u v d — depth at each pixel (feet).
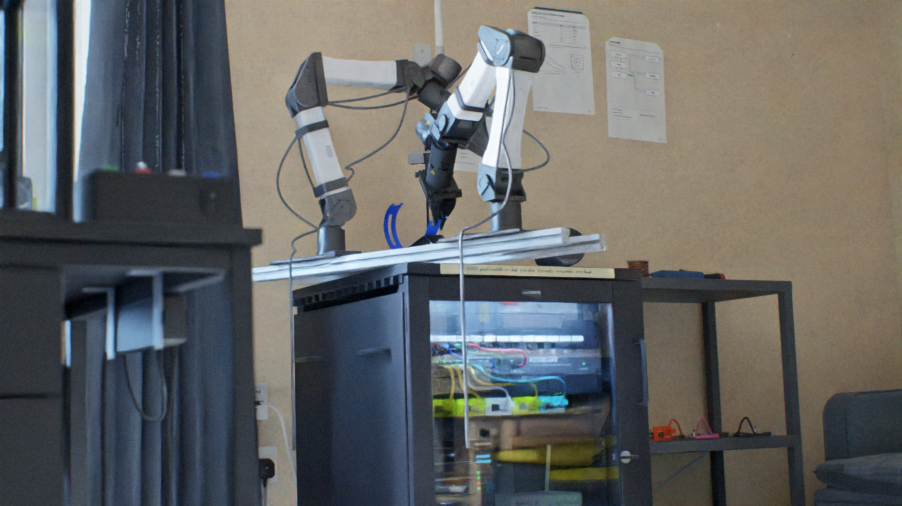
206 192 4.537
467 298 9.206
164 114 10.220
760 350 13.342
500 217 8.840
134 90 10.052
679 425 12.266
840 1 14.486
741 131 13.567
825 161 14.090
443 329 9.452
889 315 14.279
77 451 6.462
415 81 10.125
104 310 6.027
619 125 12.813
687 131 13.220
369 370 9.457
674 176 13.072
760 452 13.185
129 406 9.776
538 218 12.235
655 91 13.079
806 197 13.896
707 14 13.531
